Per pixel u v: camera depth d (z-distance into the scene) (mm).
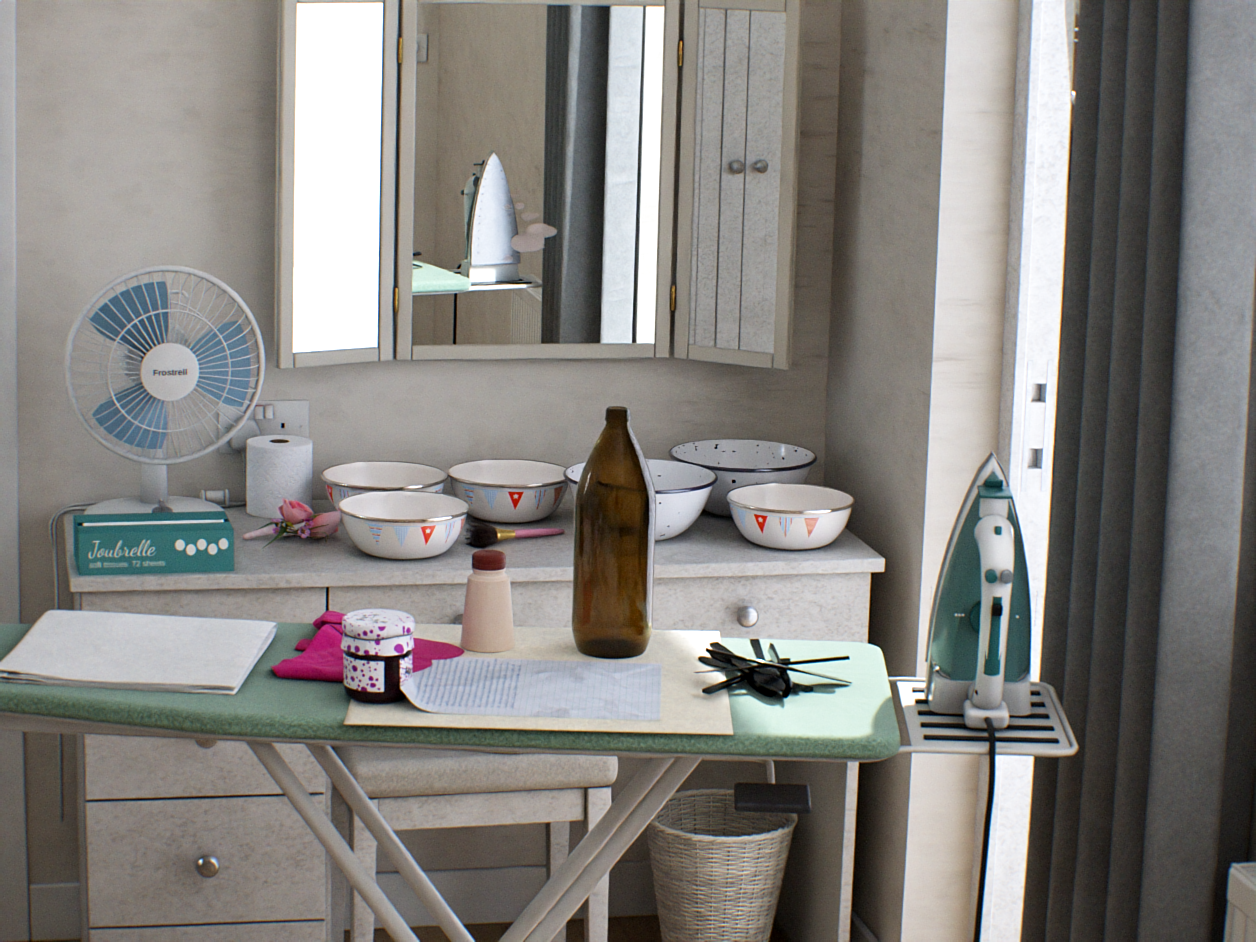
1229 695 3065
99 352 4141
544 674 3108
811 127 4673
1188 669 2999
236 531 4366
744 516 4338
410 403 4619
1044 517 4261
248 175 4490
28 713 2986
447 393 4629
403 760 4245
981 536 3012
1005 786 4334
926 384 4251
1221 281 2923
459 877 4780
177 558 4099
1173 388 2952
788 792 2986
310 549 4267
